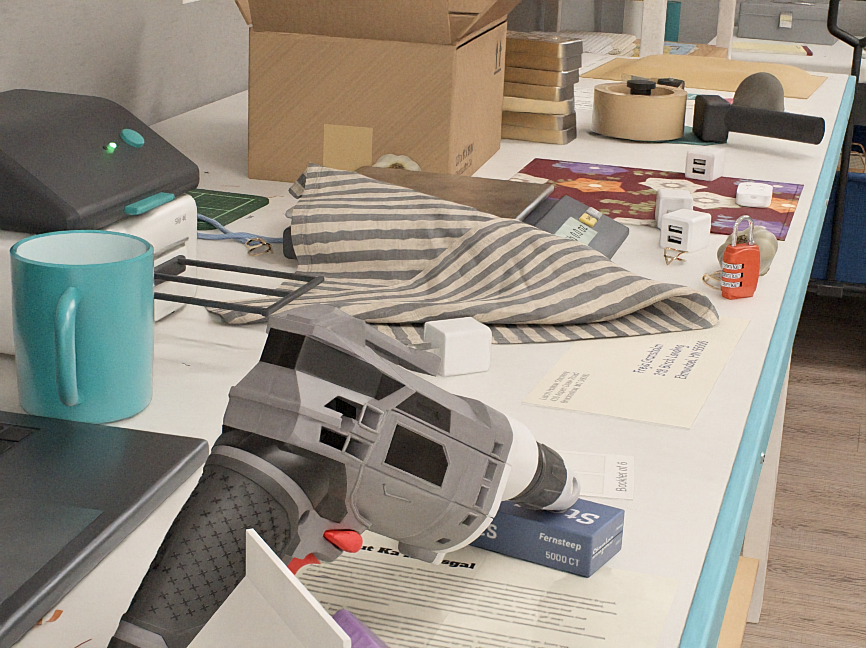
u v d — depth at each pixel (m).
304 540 0.588
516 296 1.134
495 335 1.105
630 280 1.139
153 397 0.964
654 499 0.848
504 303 1.120
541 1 3.749
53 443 0.847
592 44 2.731
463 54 1.504
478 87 1.591
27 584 0.692
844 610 2.687
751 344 1.114
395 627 0.700
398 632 0.696
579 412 0.968
